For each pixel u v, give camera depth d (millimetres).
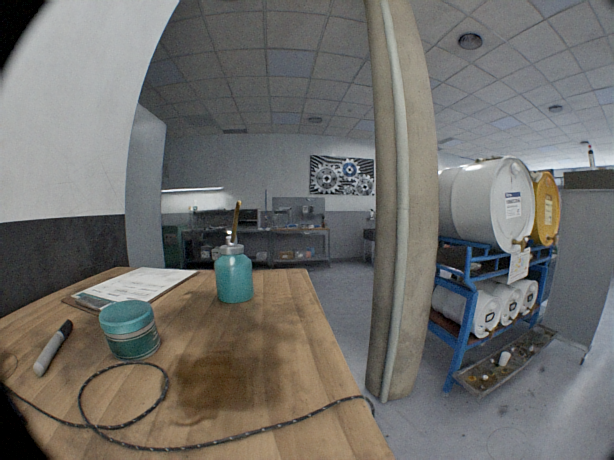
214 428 102
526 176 993
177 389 131
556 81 1340
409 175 1024
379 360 1173
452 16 1135
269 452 91
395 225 1079
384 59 1009
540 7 505
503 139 3925
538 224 1065
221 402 131
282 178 4883
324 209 5155
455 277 2956
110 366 116
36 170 143
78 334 135
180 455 66
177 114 3035
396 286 1038
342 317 2447
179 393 127
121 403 84
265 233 4903
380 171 1141
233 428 107
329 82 2657
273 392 156
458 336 1072
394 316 1049
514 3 649
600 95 939
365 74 2420
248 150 4643
